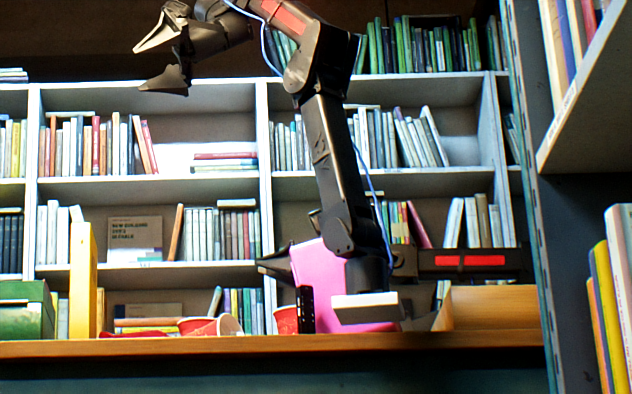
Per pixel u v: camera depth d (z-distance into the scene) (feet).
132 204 17.410
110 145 16.969
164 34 7.903
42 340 7.037
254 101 17.648
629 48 4.836
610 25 4.725
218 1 8.238
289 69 7.451
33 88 17.227
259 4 7.879
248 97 17.541
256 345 6.985
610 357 5.184
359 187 7.076
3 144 17.042
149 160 16.972
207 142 17.791
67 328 16.021
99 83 17.231
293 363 7.027
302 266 7.473
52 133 17.037
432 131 16.893
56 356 7.001
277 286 16.916
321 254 7.475
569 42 5.656
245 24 8.069
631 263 4.990
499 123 16.799
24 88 17.239
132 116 17.985
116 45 19.706
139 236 17.176
